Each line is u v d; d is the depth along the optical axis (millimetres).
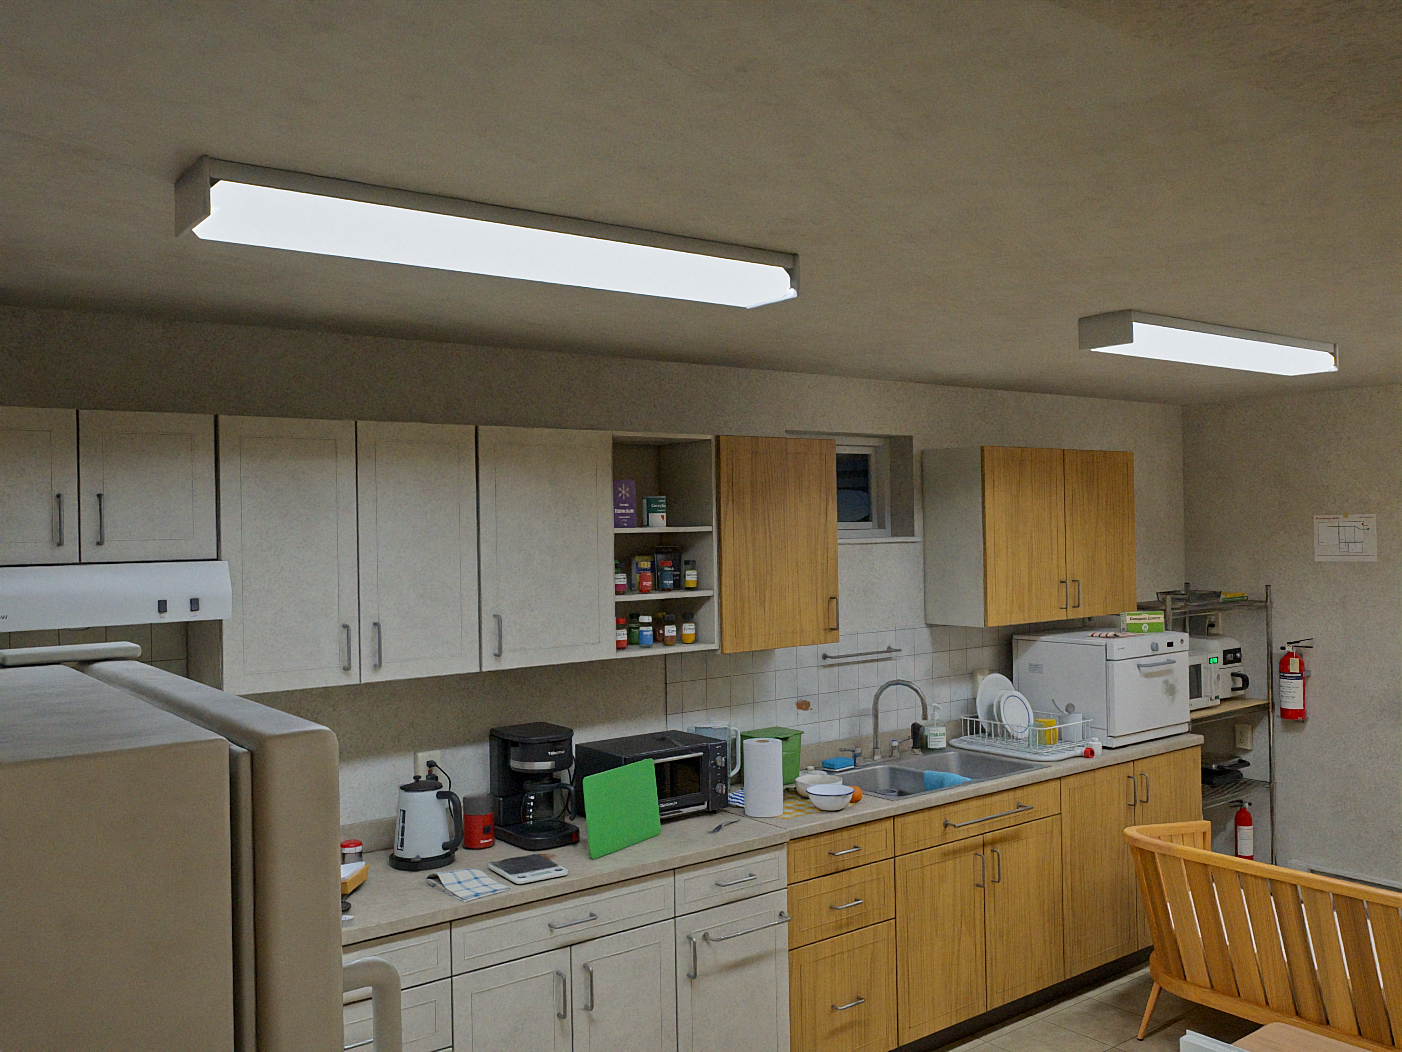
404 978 2879
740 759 4265
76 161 1830
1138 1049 4114
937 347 3946
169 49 1416
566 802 3775
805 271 2724
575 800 3489
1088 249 2555
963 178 2009
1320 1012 3709
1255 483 5836
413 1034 2891
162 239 2321
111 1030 773
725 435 3894
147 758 788
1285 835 5739
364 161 1857
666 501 4081
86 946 765
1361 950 3517
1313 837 5633
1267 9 705
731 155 1861
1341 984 3613
